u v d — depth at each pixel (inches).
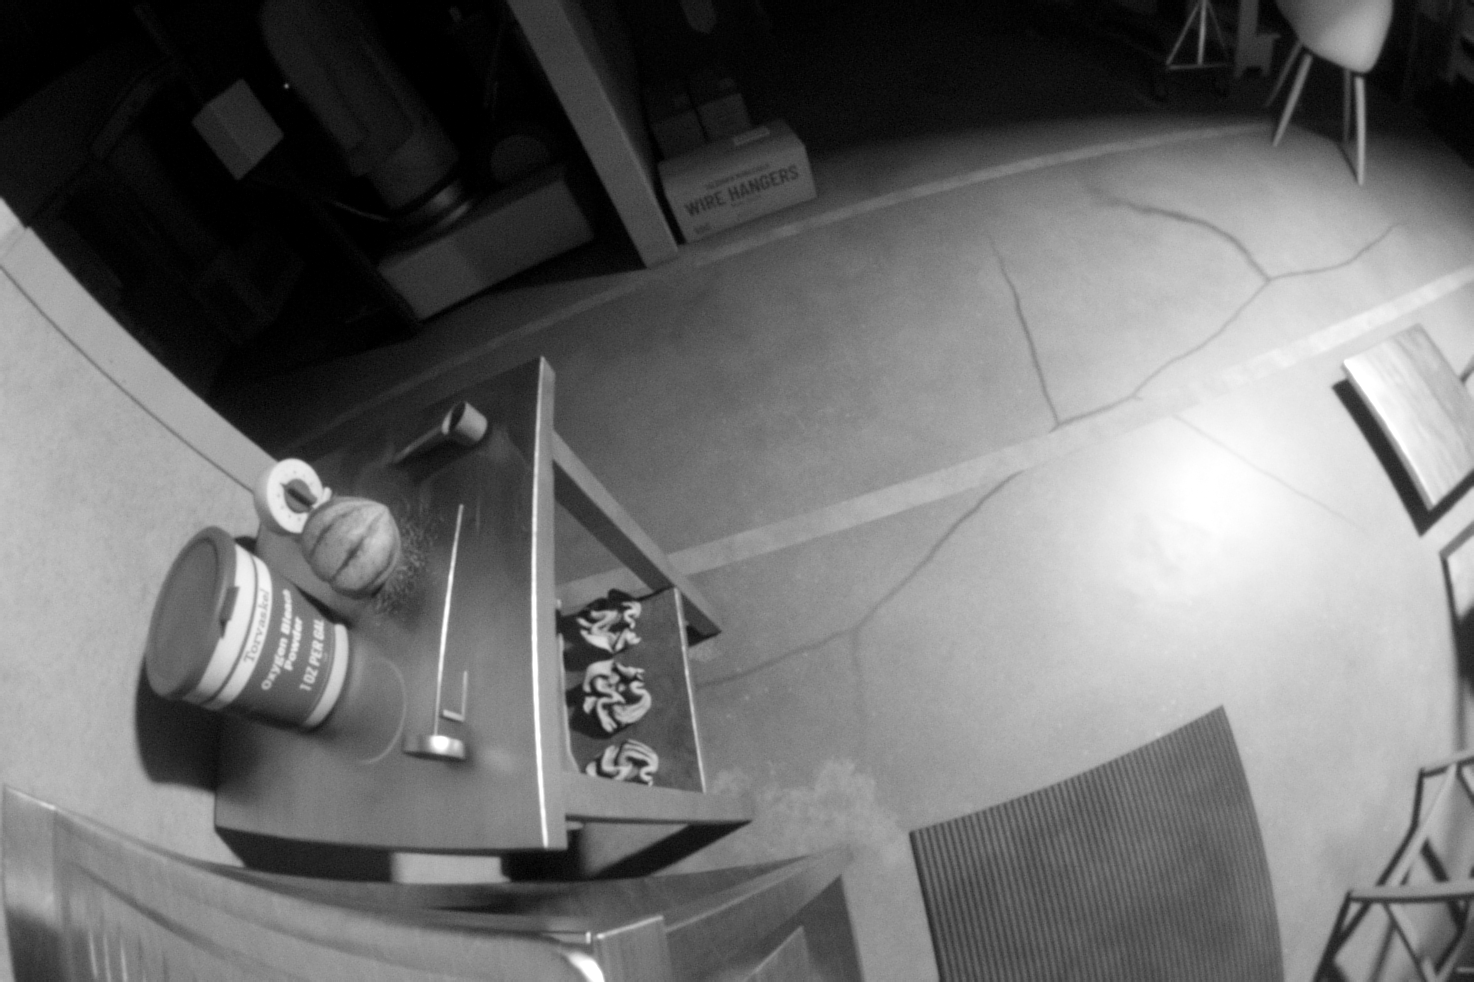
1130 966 21.36
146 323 85.63
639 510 52.42
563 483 26.05
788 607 43.35
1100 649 33.88
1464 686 16.59
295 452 79.90
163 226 90.13
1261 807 23.17
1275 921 17.91
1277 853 20.76
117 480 17.05
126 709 14.36
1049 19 80.48
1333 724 23.09
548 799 13.88
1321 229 42.83
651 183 69.72
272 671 14.72
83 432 15.47
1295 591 29.27
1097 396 43.80
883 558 43.02
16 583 10.72
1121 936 22.87
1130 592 35.00
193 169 82.12
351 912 5.63
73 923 6.24
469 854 31.36
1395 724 19.84
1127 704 31.22
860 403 51.19
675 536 49.80
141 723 14.85
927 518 43.54
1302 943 15.68
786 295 61.60
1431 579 22.63
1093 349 46.24
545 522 19.49
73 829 7.88
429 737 13.64
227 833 16.61
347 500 18.15
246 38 120.82
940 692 36.43
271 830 15.02
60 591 12.84
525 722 14.99
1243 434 36.92
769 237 68.18
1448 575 21.60
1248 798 23.89
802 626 42.21
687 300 66.20
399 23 203.72
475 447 21.72
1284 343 38.92
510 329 75.05
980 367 49.18
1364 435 31.32
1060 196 57.90
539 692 15.58
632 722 32.05
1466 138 35.57
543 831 13.12
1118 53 74.31
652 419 57.83
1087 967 22.59
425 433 23.36
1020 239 56.02
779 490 49.06
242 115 47.00
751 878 26.97
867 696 37.95
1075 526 39.05
